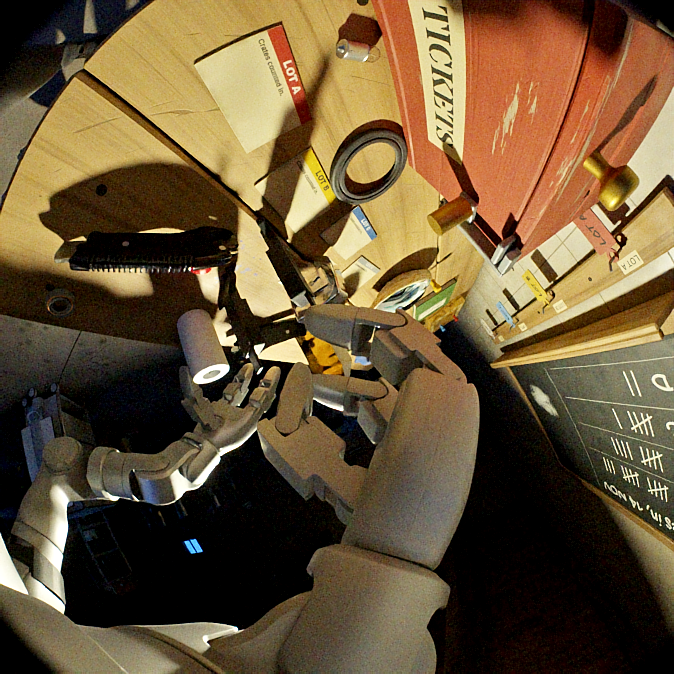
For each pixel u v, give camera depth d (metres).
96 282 0.157
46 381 0.993
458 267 0.669
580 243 0.335
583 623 0.554
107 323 0.199
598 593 0.659
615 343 0.265
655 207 0.139
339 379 0.185
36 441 0.772
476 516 3.456
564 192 0.105
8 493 1.230
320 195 0.229
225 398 0.407
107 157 0.091
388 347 0.130
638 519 0.326
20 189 0.054
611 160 0.095
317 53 0.104
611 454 0.458
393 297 0.565
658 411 0.250
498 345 1.121
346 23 0.087
